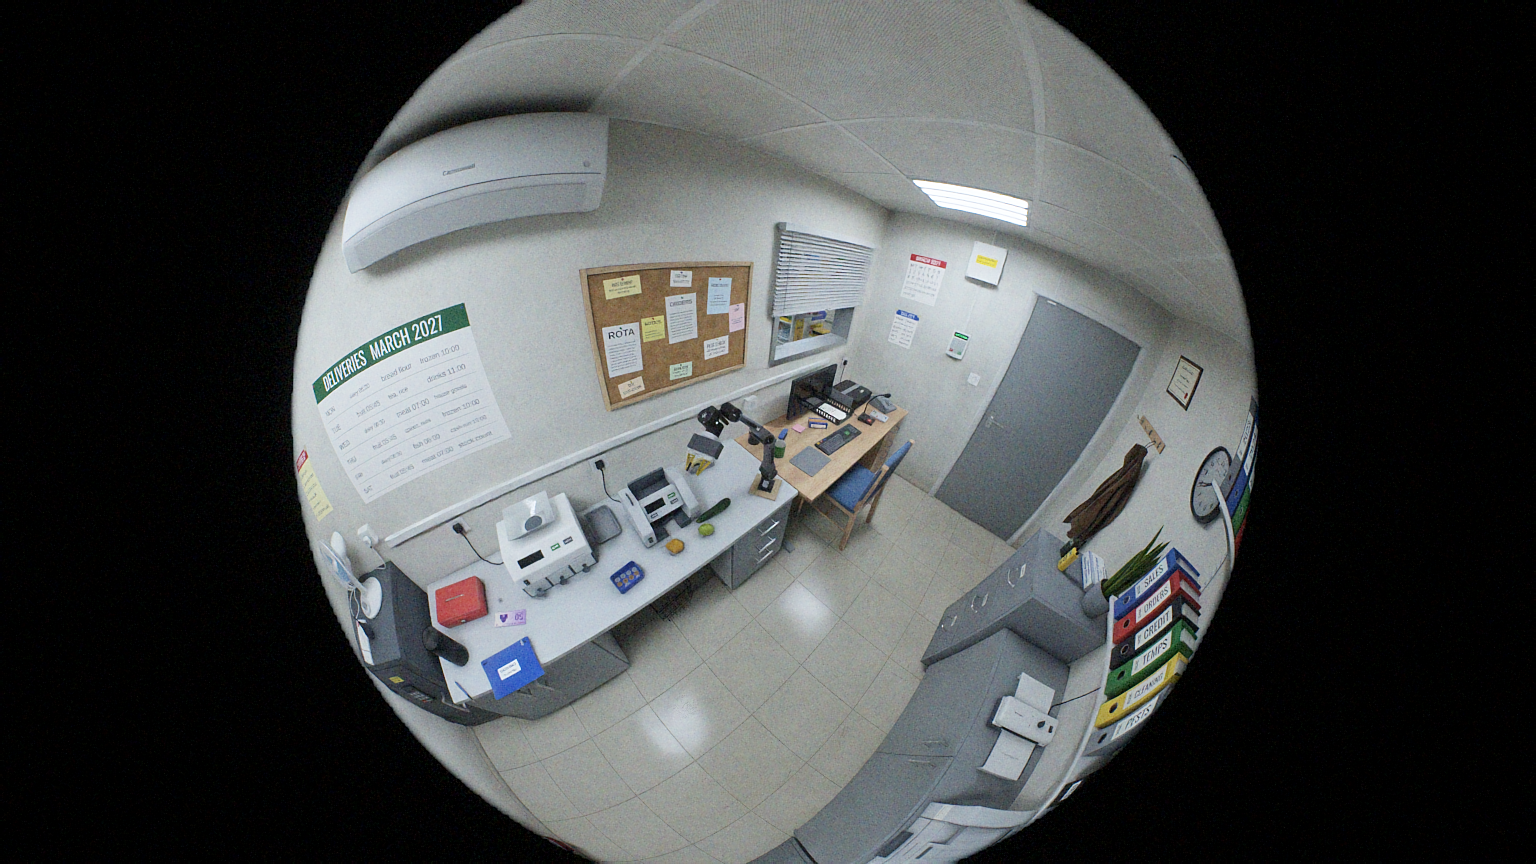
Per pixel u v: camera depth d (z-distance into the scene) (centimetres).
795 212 133.4
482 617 67.0
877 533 218.1
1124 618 37.1
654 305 105.4
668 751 84.7
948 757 47.3
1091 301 119.1
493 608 72.1
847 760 87.5
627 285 93.5
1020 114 28.6
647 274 97.0
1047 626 73.5
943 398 221.3
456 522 74.0
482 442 76.6
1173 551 29.4
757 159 102.6
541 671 60.1
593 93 40.5
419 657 32.4
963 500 234.3
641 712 99.5
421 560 61.7
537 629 73.0
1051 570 86.8
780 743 96.2
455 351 59.5
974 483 222.3
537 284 71.8
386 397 43.0
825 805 64.7
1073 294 127.0
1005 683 65.8
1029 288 147.7
